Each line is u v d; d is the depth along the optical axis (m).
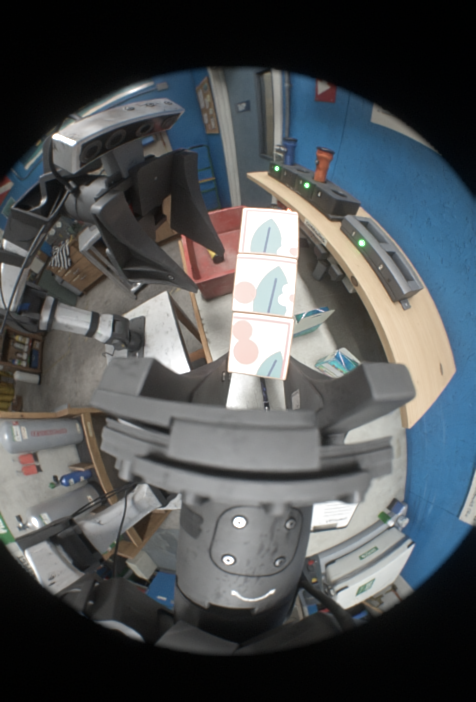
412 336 0.172
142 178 0.056
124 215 0.062
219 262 0.518
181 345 0.481
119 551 0.440
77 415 0.809
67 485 0.472
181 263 1.684
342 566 0.169
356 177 0.176
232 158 0.731
